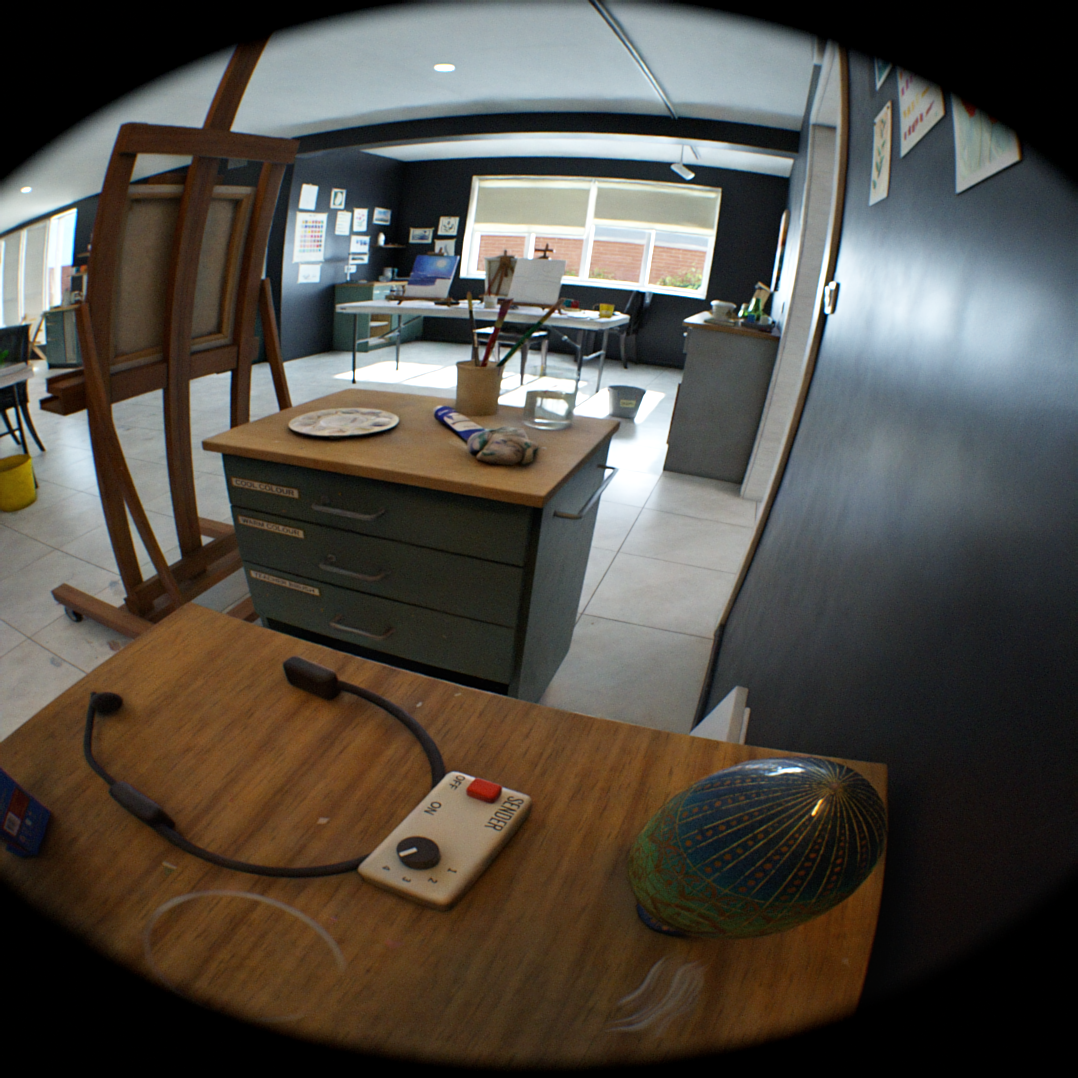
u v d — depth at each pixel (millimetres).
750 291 5098
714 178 4481
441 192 5274
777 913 111
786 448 1328
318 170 4085
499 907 186
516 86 2427
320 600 1013
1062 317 195
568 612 1251
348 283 5167
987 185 253
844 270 922
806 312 2119
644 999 140
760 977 146
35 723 232
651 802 247
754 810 124
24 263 5216
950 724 237
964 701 234
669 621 1750
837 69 742
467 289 5896
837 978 138
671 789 255
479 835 206
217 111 726
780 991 137
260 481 900
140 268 918
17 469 1948
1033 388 233
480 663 979
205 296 1144
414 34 1500
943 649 283
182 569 1416
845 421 754
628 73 2048
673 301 5390
